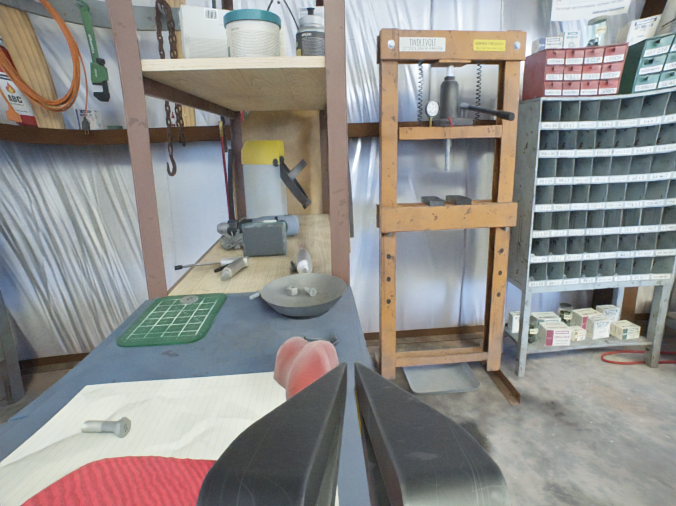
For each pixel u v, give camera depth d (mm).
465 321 2610
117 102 2102
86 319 2334
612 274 2065
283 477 67
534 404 1907
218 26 829
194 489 298
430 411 93
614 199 2032
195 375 459
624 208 1984
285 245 1009
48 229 2193
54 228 2194
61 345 2365
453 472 67
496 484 65
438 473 67
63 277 2257
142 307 665
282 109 1472
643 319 2737
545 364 2242
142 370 470
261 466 71
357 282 2457
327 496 102
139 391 428
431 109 1778
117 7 612
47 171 2144
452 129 1813
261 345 522
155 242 695
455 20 2176
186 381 445
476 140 2354
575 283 2044
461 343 2503
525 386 2050
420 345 2489
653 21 1944
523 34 1736
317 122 1583
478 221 1890
